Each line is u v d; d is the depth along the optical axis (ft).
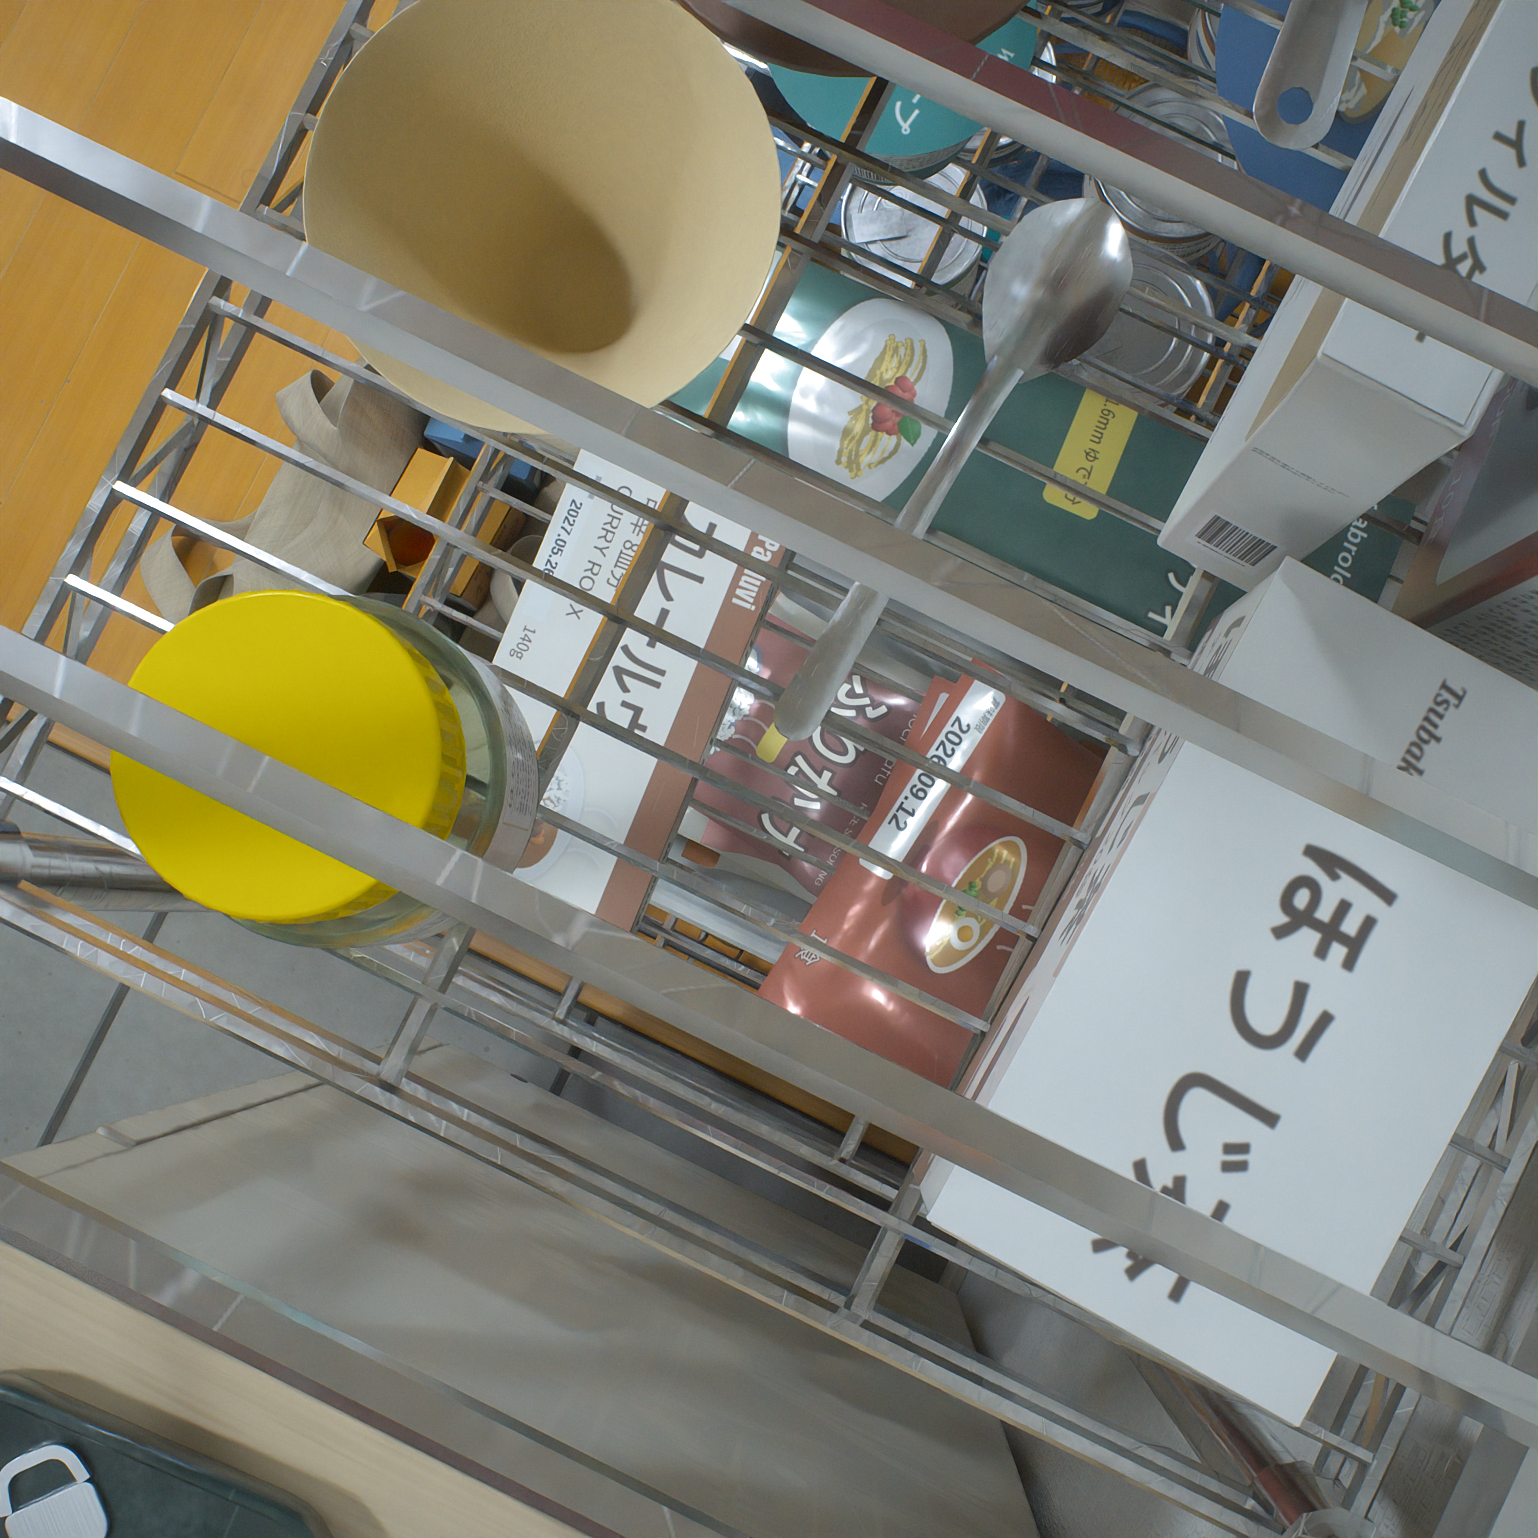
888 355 2.368
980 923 2.188
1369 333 0.989
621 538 2.355
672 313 1.411
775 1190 4.855
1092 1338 3.099
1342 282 0.329
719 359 2.385
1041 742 2.246
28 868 1.573
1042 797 2.216
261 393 4.991
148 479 4.977
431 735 1.164
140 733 0.321
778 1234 3.985
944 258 3.242
